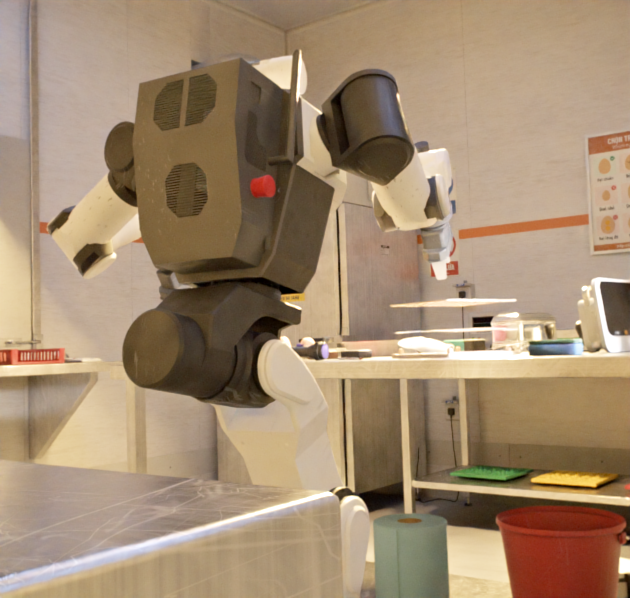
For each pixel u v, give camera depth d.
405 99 5.039
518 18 4.613
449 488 3.976
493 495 4.611
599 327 1.789
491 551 3.552
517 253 4.574
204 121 1.231
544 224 4.485
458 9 4.840
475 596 2.199
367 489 4.313
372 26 5.200
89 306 4.218
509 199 4.612
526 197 4.552
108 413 4.269
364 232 4.444
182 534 0.149
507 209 4.617
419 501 4.655
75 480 0.214
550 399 4.436
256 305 1.277
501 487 3.830
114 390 4.308
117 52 4.468
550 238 4.463
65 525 0.157
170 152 1.264
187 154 1.247
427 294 4.905
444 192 1.509
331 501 0.182
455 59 4.842
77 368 3.480
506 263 4.611
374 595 2.236
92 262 1.624
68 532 0.151
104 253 1.626
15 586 0.122
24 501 0.185
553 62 4.484
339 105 1.338
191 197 1.247
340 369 1.885
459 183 4.801
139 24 4.604
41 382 3.848
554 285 4.442
